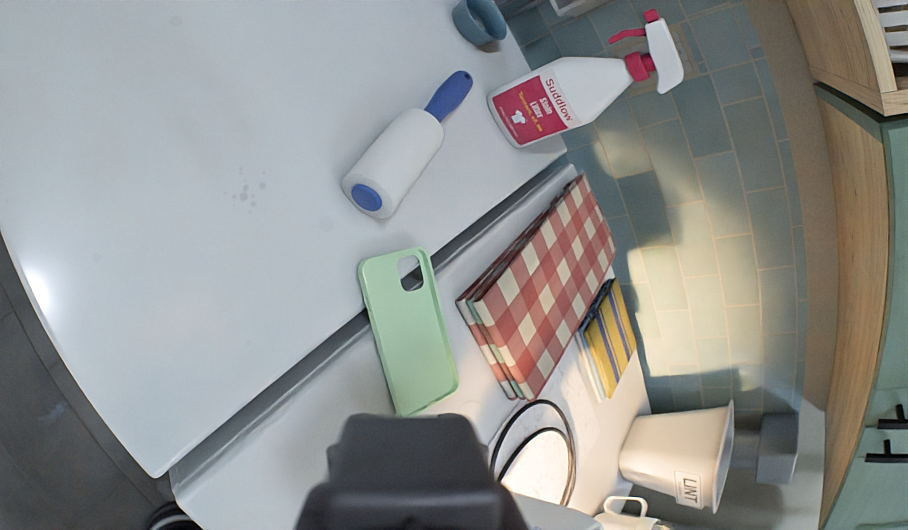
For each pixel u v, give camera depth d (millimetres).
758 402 675
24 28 132
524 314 428
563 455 526
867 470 258
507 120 480
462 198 435
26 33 135
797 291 522
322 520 74
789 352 578
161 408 214
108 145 199
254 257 276
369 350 337
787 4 307
